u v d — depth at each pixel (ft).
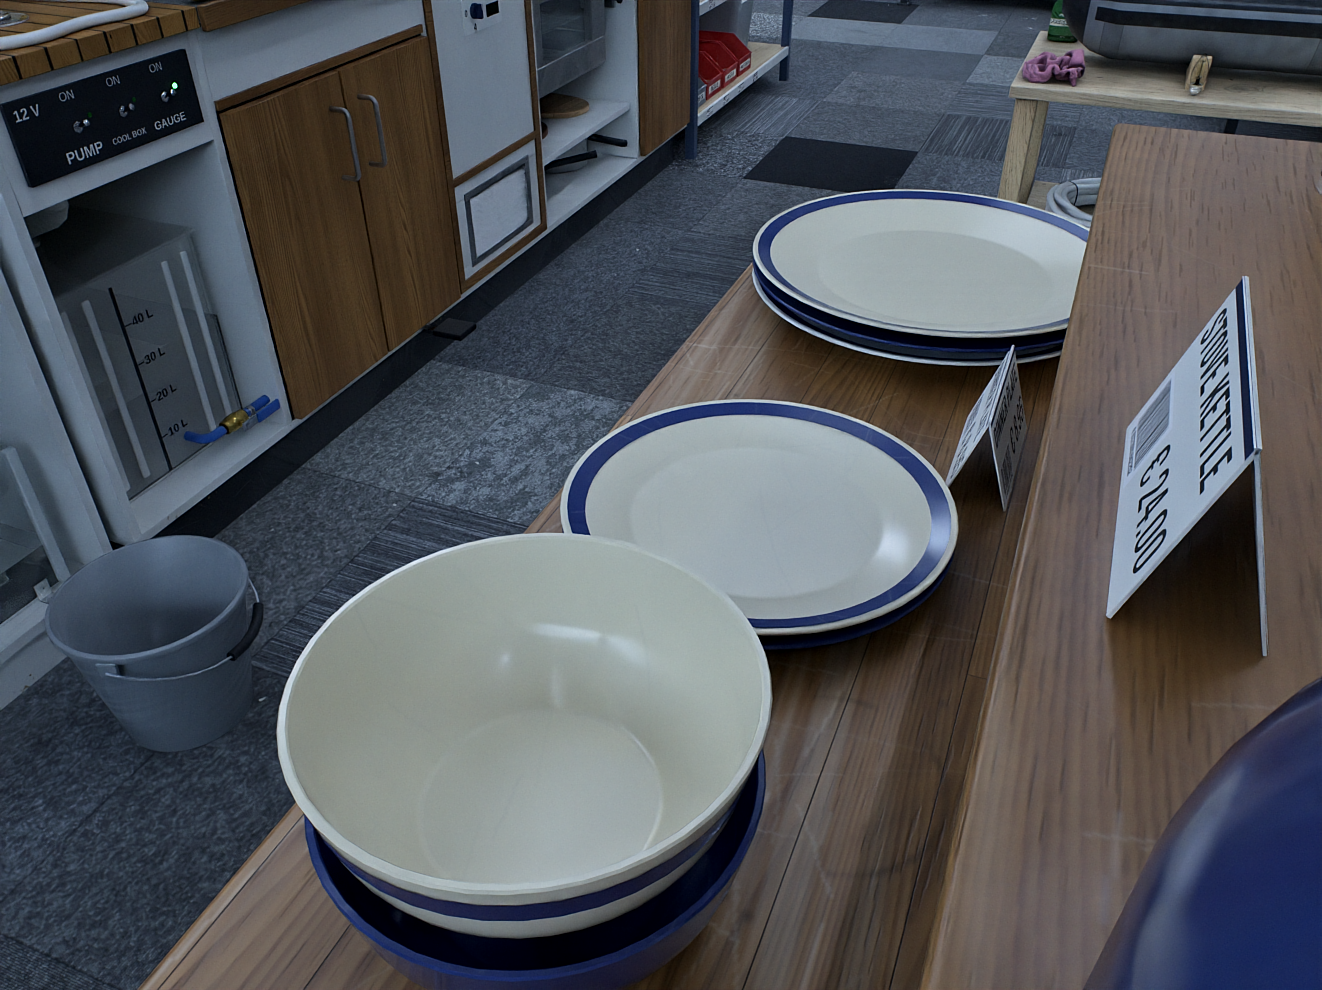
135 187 6.117
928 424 2.091
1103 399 1.096
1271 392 1.105
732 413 1.995
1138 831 0.667
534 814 1.164
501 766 1.220
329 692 1.132
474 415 7.759
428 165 7.446
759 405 2.006
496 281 9.131
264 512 6.804
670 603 1.242
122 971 4.290
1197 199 1.558
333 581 6.245
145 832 4.828
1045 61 8.462
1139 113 13.719
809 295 2.298
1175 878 0.402
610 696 1.281
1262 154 1.718
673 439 1.943
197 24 5.348
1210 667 0.783
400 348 8.015
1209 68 7.988
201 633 4.773
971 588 1.691
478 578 1.269
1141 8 8.070
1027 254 2.569
